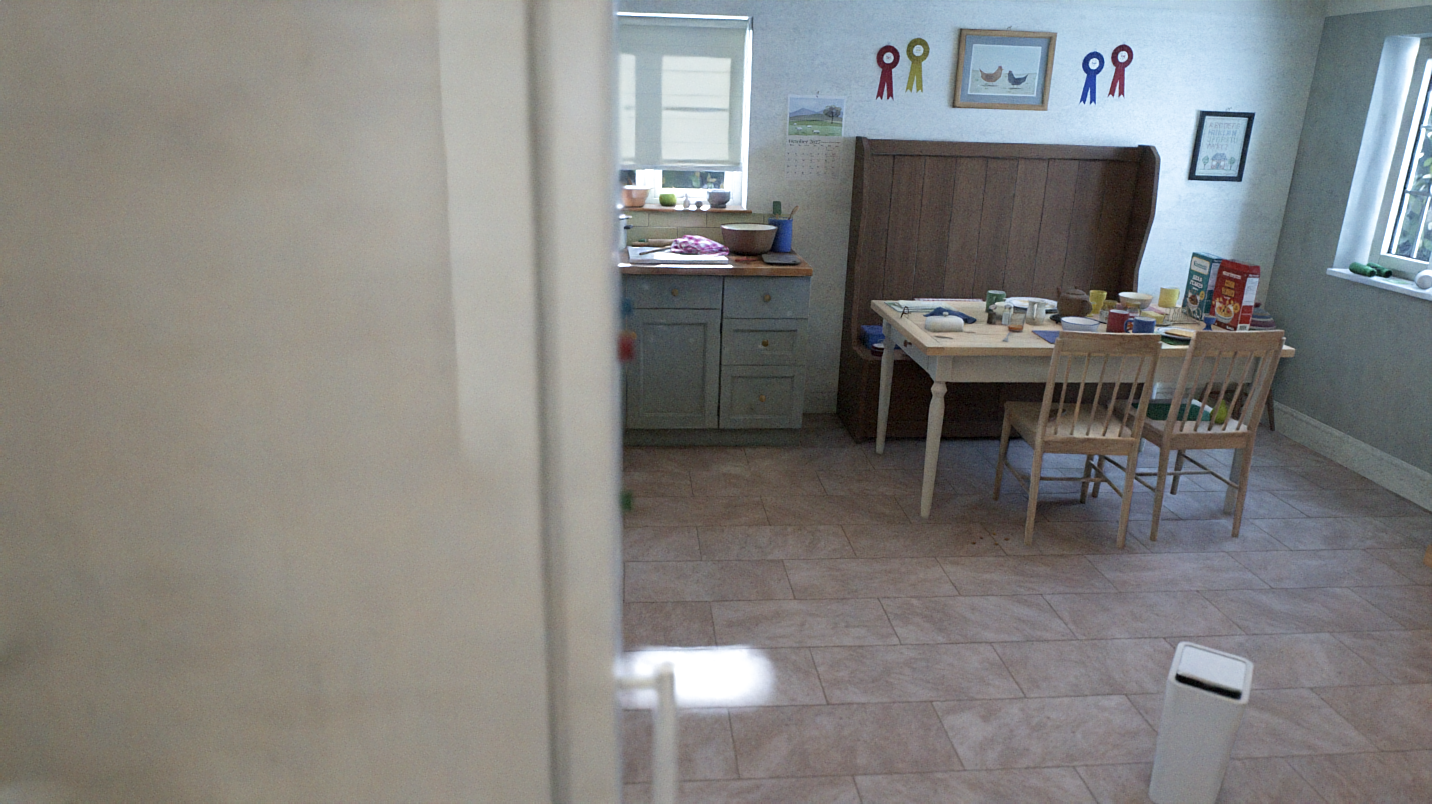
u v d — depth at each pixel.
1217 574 3.476
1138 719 2.628
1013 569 3.476
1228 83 4.804
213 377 0.764
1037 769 2.418
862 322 4.985
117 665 0.840
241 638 0.842
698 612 3.125
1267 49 4.765
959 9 4.580
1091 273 5.005
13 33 0.671
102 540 0.801
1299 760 2.471
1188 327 4.056
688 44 4.579
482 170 0.730
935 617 3.133
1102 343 3.383
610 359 0.791
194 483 0.791
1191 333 3.823
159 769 0.878
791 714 2.614
